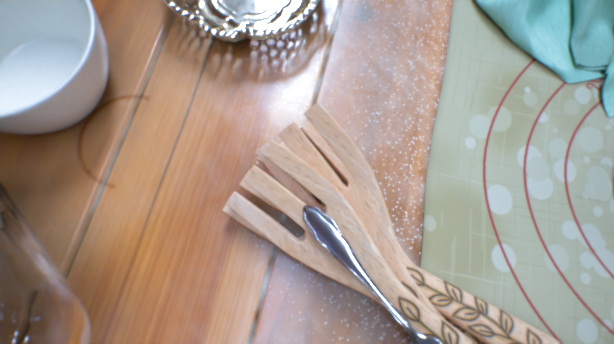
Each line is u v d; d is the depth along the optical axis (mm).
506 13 332
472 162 310
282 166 263
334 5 351
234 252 286
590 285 285
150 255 283
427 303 250
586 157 316
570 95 331
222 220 292
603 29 342
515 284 284
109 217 290
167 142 308
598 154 317
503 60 338
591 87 334
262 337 269
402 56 338
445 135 315
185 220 291
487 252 290
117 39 333
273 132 314
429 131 319
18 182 294
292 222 293
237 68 329
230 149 308
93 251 282
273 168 273
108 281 277
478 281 283
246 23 340
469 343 233
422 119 321
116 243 284
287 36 340
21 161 299
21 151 302
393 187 304
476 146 315
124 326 269
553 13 352
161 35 336
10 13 307
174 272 280
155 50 332
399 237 293
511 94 330
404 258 277
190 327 270
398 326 275
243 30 297
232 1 346
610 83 323
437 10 353
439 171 307
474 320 251
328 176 265
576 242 295
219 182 300
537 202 303
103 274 278
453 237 292
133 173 300
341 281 257
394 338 272
